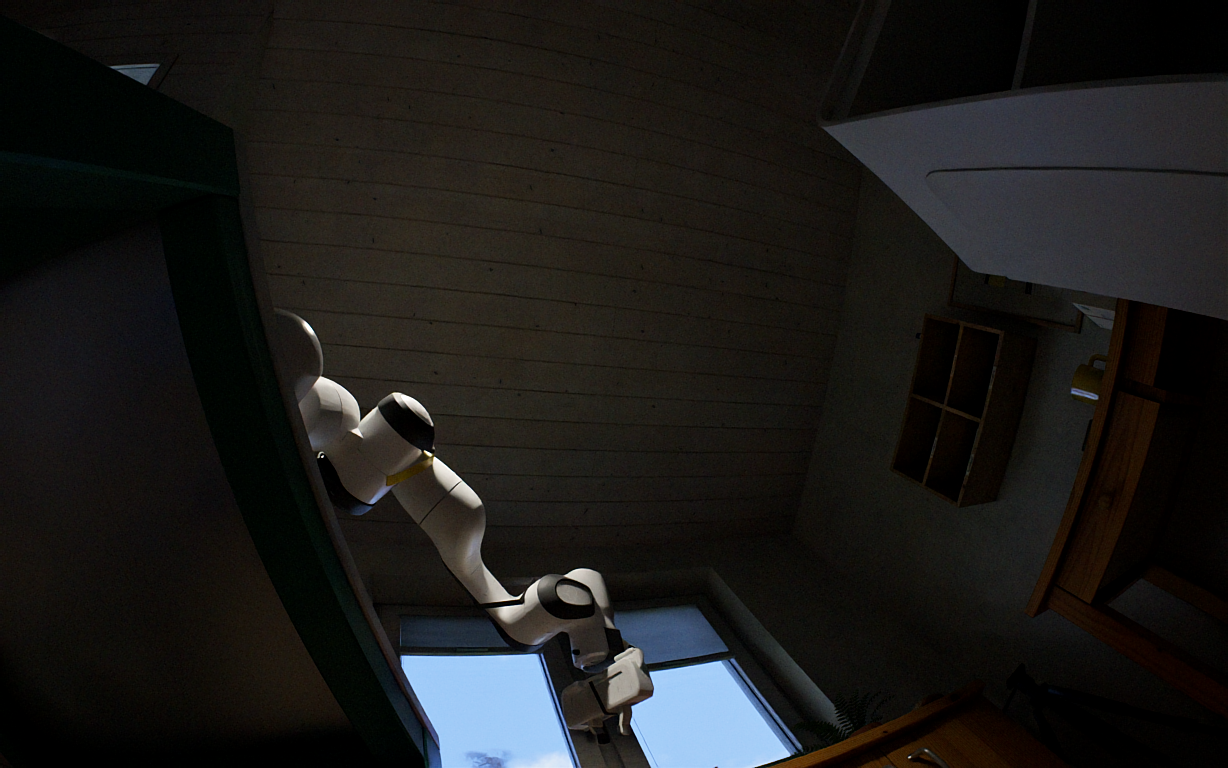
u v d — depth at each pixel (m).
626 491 2.304
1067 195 0.415
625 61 1.916
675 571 2.211
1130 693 0.918
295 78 1.561
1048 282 0.604
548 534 2.234
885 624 1.880
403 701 0.271
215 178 0.173
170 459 0.214
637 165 2.022
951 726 0.796
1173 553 0.919
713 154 2.106
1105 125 0.301
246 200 0.209
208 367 0.188
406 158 1.759
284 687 0.255
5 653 0.180
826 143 2.258
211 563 0.229
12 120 0.057
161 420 0.209
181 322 0.180
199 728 0.240
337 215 1.724
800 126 2.200
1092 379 0.877
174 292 0.177
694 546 2.433
